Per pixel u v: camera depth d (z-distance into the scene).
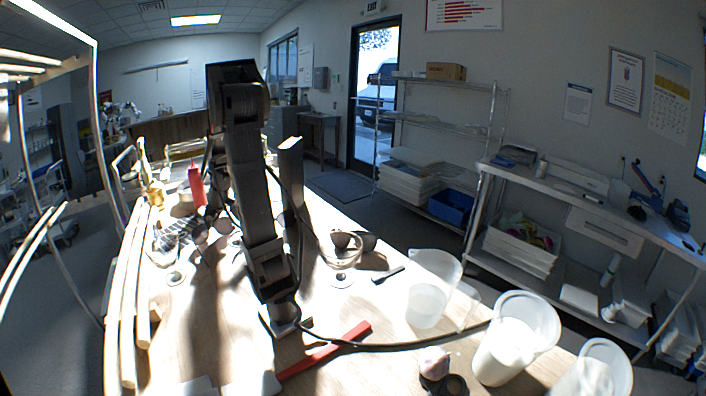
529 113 1.578
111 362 0.142
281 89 5.018
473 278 1.598
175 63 4.243
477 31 1.696
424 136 2.458
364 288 0.496
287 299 0.362
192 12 2.931
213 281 0.447
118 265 0.330
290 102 3.920
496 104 1.784
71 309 0.538
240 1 3.104
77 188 2.136
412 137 2.584
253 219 0.320
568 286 1.136
